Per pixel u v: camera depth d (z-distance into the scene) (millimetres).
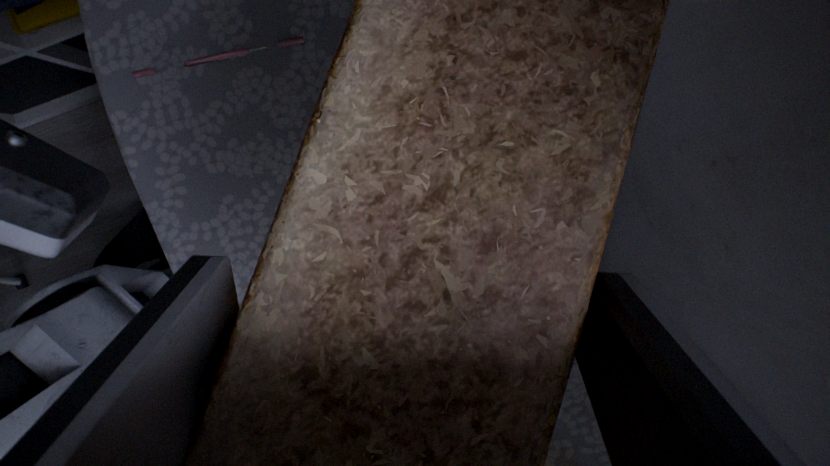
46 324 635
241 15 401
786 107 174
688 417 61
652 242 318
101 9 401
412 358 81
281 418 79
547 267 84
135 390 62
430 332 81
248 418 78
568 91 88
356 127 85
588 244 85
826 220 174
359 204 84
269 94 411
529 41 89
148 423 66
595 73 89
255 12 401
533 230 85
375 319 81
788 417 236
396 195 84
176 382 74
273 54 406
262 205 426
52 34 894
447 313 82
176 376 74
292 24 402
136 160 420
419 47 88
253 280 83
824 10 148
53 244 62
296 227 83
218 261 91
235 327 82
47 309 668
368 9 89
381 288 82
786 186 187
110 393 59
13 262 1359
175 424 74
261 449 78
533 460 80
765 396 250
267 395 79
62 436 52
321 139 85
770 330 227
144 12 401
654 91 255
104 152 1309
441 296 82
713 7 193
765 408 253
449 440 79
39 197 60
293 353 80
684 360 69
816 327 197
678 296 308
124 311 751
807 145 171
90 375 61
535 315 83
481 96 87
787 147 180
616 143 87
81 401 57
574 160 86
